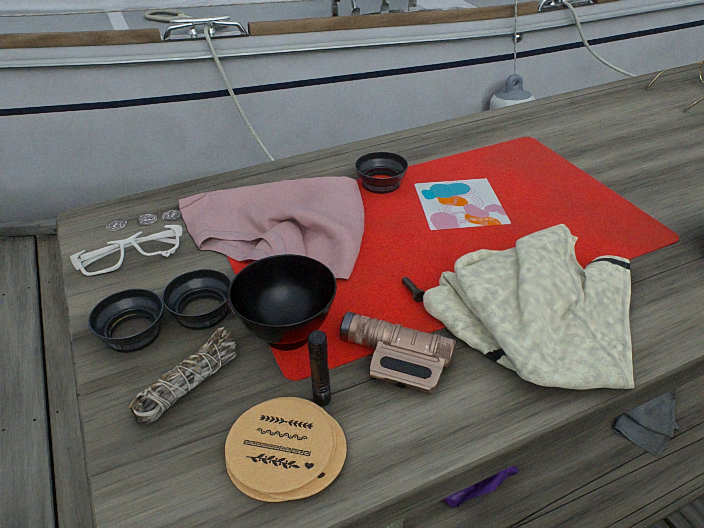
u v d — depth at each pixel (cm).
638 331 66.7
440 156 98.3
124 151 254.2
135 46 227.8
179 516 50.7
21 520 139.7
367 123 274.3
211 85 242.9
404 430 57.1
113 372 63.3
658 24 296.9
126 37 224.4
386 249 78.8
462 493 116.9
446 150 99.8
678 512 138.6
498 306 63.7
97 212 87.1
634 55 303.3
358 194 85.8
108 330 67.1
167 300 68.7
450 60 264.8
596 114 109.7
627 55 301.4
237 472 52.1
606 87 119.2
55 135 245.1
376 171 93.0
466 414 58.4
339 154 99.4
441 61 263.8
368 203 87.3
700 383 138.1
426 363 61.0
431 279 73.9
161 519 50.5
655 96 115.5
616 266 71.2
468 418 58.0
